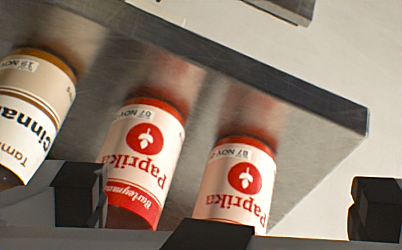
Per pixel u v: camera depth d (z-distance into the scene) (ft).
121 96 1.812
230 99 1.736
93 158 2.087
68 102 1.719
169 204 2.229
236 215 1.654
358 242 0.354
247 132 1.836
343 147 1.809
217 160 1.792
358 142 1.780
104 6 1.635
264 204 1.737
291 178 1.974
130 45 1.644
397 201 0.468
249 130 1.827
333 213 2.652
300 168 1.925
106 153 1.659
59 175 0.472
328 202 2.675
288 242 0.346
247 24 3.112
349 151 1.818
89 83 1.793
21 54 1.696
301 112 1.725
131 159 1.625
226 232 0.341
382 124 3.088
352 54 3.304
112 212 1.643
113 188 1.565
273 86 1.716
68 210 0.461
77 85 1.809
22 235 0.335
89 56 1.705
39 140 1.584
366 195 0.474
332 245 0.346
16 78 1.622
